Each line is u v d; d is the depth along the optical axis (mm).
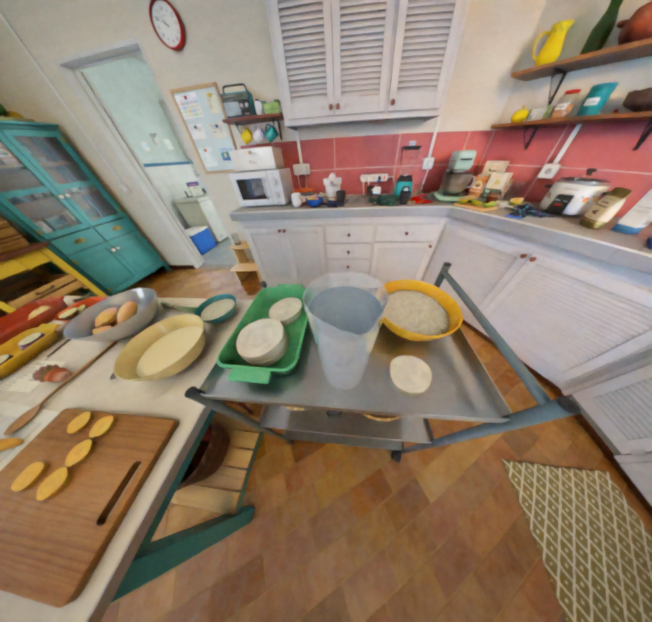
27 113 1417
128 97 2231
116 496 299
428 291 463
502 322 1204
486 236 1135
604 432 797
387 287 478
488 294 1227
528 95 1065
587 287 791
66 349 581
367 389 339
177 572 631
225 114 1360
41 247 1333
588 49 810
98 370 511
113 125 1564
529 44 978
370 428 564
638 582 529
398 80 976
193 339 528
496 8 906
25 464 327
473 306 369
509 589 560
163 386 465
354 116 1120
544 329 998
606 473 750
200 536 457
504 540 645
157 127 2630
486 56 1039
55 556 240
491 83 1118
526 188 1231
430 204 1273
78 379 491
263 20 1027
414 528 691
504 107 1188
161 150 2715
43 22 1052
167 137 2794
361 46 900
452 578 591
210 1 984
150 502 298
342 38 891
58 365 495
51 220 1457
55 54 1161
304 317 492
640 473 672
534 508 697
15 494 293
